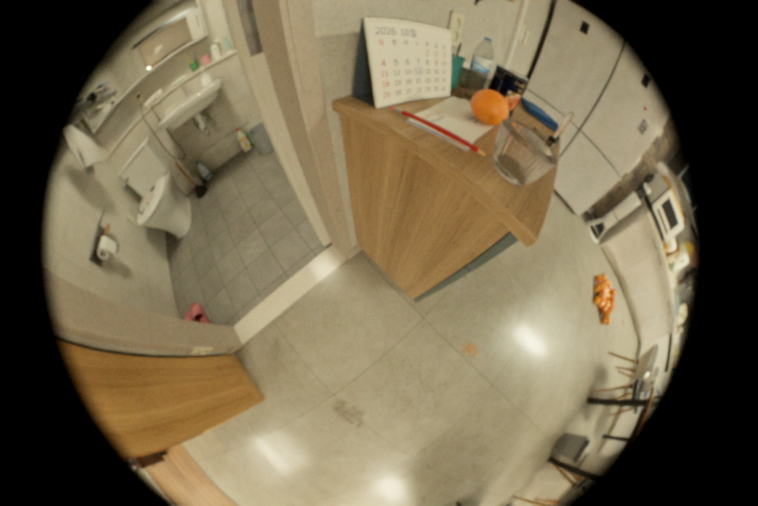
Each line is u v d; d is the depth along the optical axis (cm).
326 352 80.2
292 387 71.2
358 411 67.2
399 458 53.1
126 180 51.3
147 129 53.1
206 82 66.9
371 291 93.2
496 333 81.8
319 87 24.9
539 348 74.4
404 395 70.9
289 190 120.9
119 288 35.4
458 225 28.6
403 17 18.1
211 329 62.6
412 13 17.4
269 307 88.4
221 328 70.8
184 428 16.7
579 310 80.5
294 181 55.3
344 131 35.1
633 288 59.1
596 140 57.8
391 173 33.6
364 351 80.8
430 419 64.0
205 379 43.6
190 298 86.6
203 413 29.0
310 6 10.2
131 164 50.5
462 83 36.6
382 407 68.2
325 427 62.2
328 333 84.2
